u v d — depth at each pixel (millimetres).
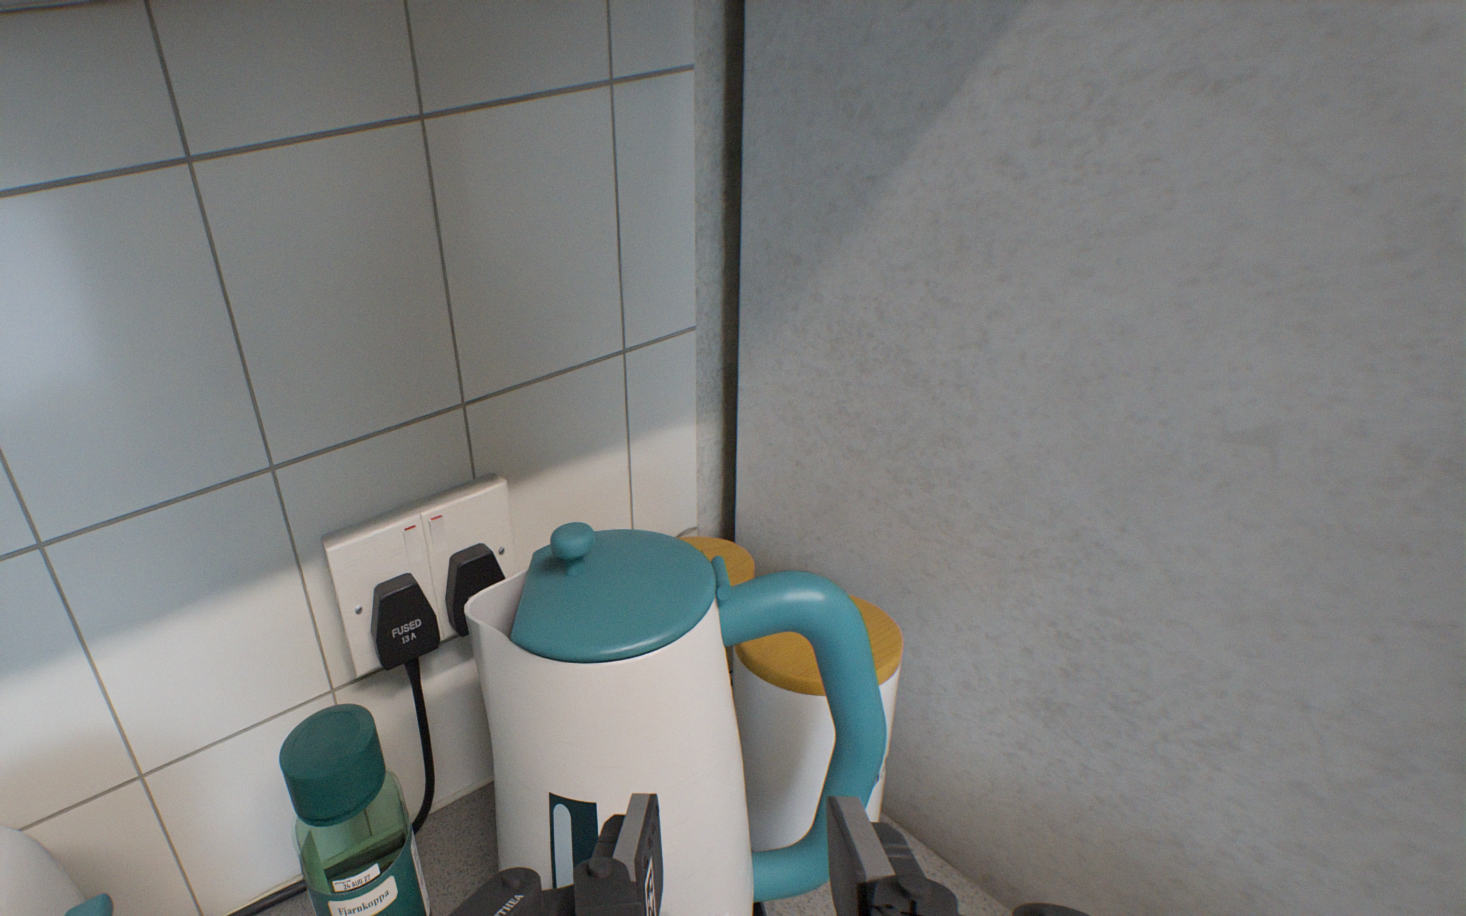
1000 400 339
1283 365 244
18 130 321
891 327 385
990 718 389
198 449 399
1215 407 264
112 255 352
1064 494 323
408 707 521
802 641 405
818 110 393
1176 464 280
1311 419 241
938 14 321
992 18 301
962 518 374
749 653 406
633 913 104
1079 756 348
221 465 408
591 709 279
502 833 354
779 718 397
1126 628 313
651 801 159
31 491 370
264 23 348
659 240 485
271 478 423
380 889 387
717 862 310
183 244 364
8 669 394
